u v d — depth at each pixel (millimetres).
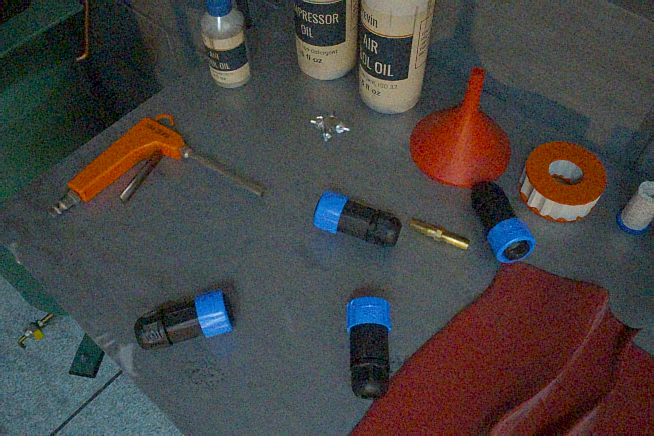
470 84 511
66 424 1276
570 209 519
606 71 528
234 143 596
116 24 1237
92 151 595
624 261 509
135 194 562
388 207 547
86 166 584
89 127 935
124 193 545
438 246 522
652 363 455
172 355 471
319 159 581
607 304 474
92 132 946
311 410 443
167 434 1260
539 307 482
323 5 561
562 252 516
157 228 540
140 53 1250
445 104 620
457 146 546
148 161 565
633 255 512
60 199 543
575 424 409
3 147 806
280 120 612
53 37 842
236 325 484
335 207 506
